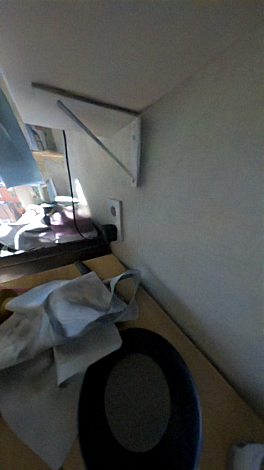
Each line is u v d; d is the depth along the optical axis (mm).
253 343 137
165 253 223
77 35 77
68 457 123
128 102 140
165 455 114
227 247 131
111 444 122
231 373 176
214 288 159
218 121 107
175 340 216
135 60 93
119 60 93
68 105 140
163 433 133
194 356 196
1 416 145
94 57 91
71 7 65
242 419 143
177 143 144
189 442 110
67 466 119
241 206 111
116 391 161
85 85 116
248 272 121
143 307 274
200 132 121
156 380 170
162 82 113
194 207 149
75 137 493
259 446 111
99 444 114
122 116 163
